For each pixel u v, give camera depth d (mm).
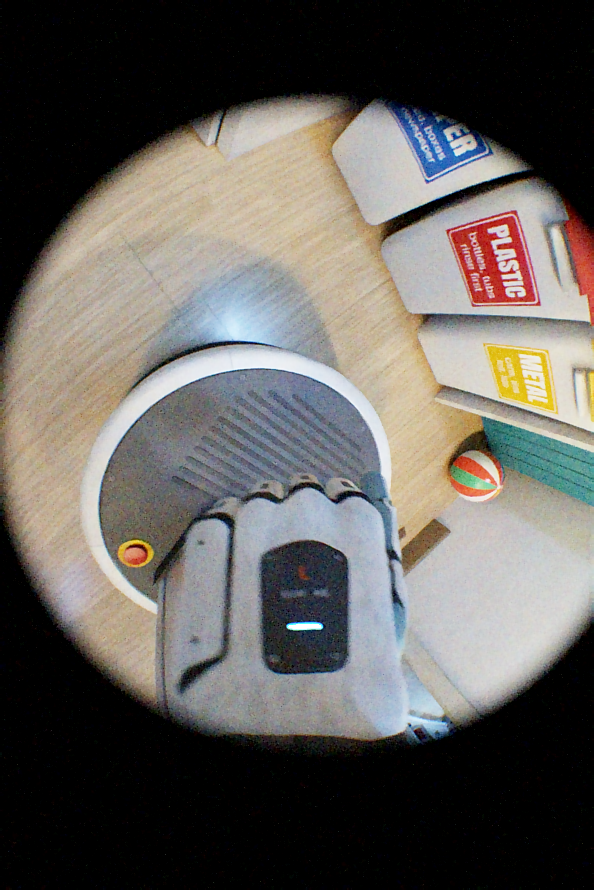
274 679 64
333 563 95
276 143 528
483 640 704
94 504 362
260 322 630
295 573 90
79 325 494
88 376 525
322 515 112
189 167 485
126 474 371
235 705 58
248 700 59
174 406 372
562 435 554
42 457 525
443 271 568
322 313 679
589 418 487
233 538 103
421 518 1040
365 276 694
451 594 845
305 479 144
